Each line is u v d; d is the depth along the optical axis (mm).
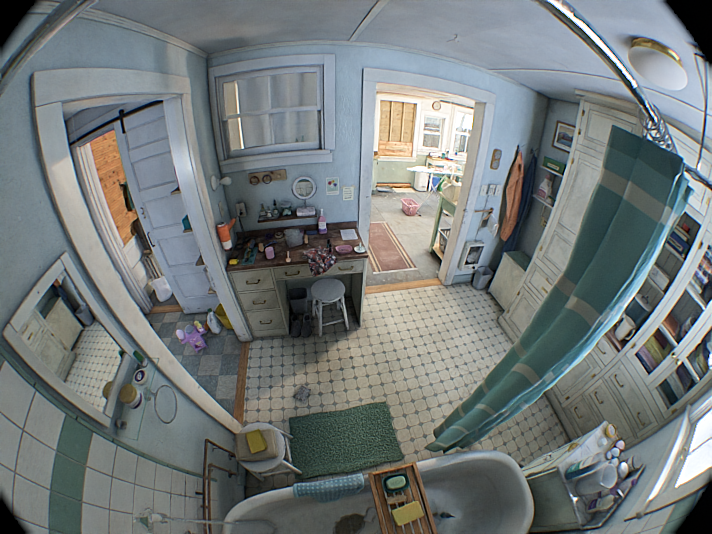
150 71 547
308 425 1518
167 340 2007
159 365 701
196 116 1085
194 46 792
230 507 829
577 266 374
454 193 2596
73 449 198
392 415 1599
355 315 2418
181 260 1924
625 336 901
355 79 1357
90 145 1260
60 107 193
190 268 1984
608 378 954
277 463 969
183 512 476
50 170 230
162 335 2047
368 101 1459
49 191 248
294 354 2028
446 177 5599
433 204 4951
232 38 850
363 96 1431
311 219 1999
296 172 1727
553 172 1609
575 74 662
